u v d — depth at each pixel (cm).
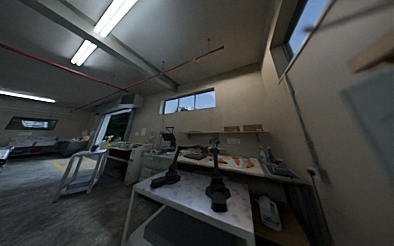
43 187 167.9
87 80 244.6
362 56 29.3
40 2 83.7
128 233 72.7
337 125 44.5
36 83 260.7
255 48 150.9
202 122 196.5
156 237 68.8
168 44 145.0
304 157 74.7
